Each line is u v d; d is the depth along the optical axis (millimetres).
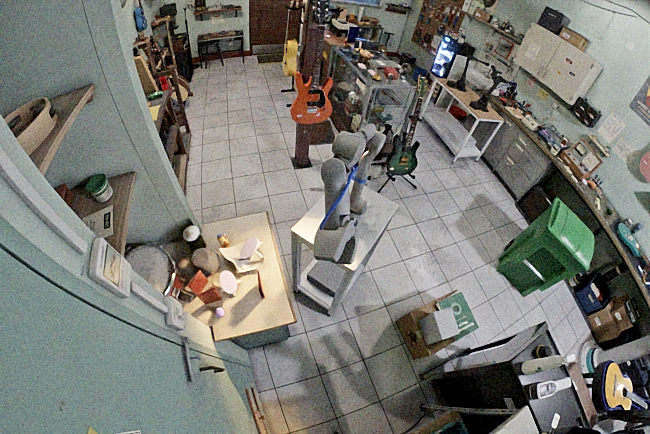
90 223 517
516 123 2458
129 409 235
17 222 135
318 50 1460
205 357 670
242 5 3239
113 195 591
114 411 202
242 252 973
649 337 1087
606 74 1631
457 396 1360
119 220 552
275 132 2770
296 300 1742
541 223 1745
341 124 2701
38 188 173
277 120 2912
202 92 3120
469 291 1991
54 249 193
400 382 1503
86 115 447
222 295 916
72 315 197
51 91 342
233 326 856
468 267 2132
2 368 73
